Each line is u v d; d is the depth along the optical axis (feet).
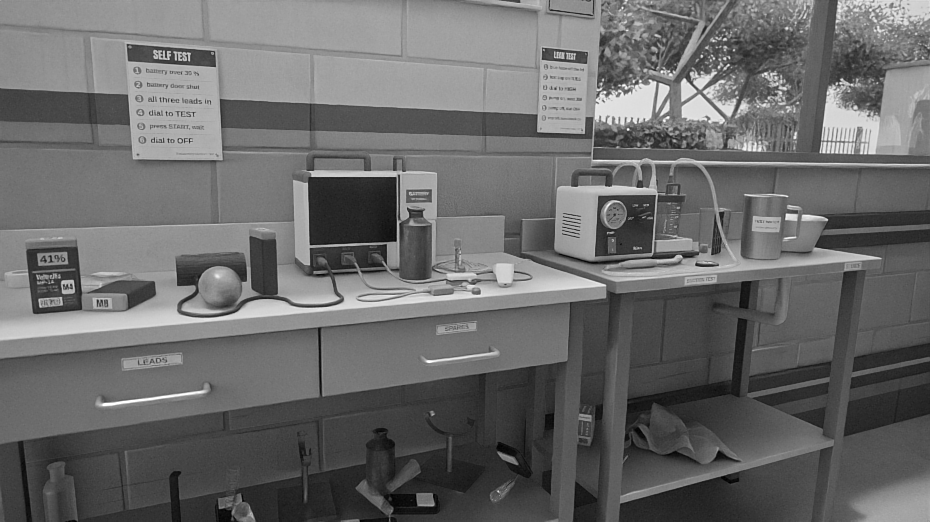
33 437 3.053
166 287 3.988
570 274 4.667
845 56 112.469
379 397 5.472
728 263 5.274
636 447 5.778
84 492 4.601
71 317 3.259
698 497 6.906
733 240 6.717
